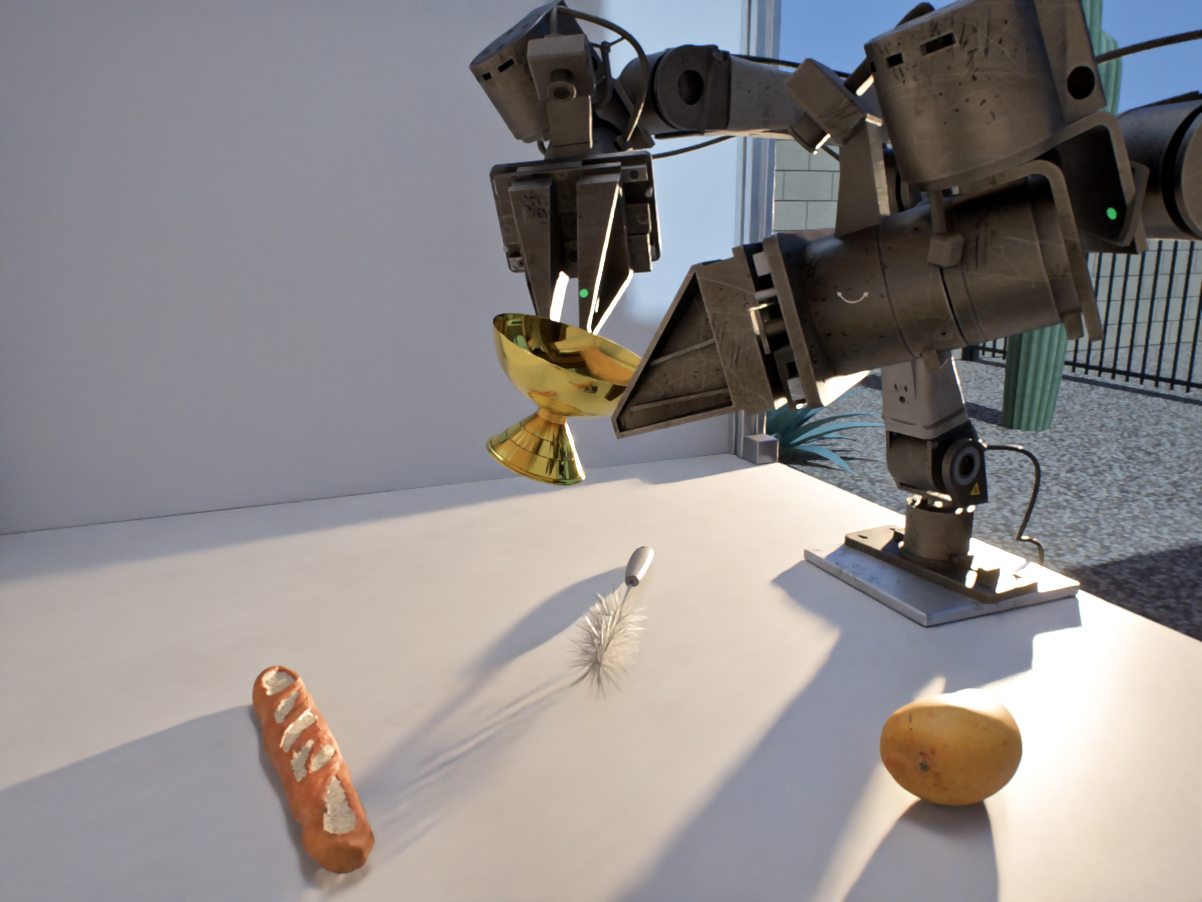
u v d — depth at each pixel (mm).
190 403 1134
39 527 1100
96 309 1074
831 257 393
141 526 1114
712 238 1358
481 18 1169
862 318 386
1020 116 337
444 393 1254
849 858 538
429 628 838
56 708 704
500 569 977
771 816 576
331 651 795
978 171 348
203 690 730
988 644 804
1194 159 361
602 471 1346
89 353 1081
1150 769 624
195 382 1131
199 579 952
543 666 767
